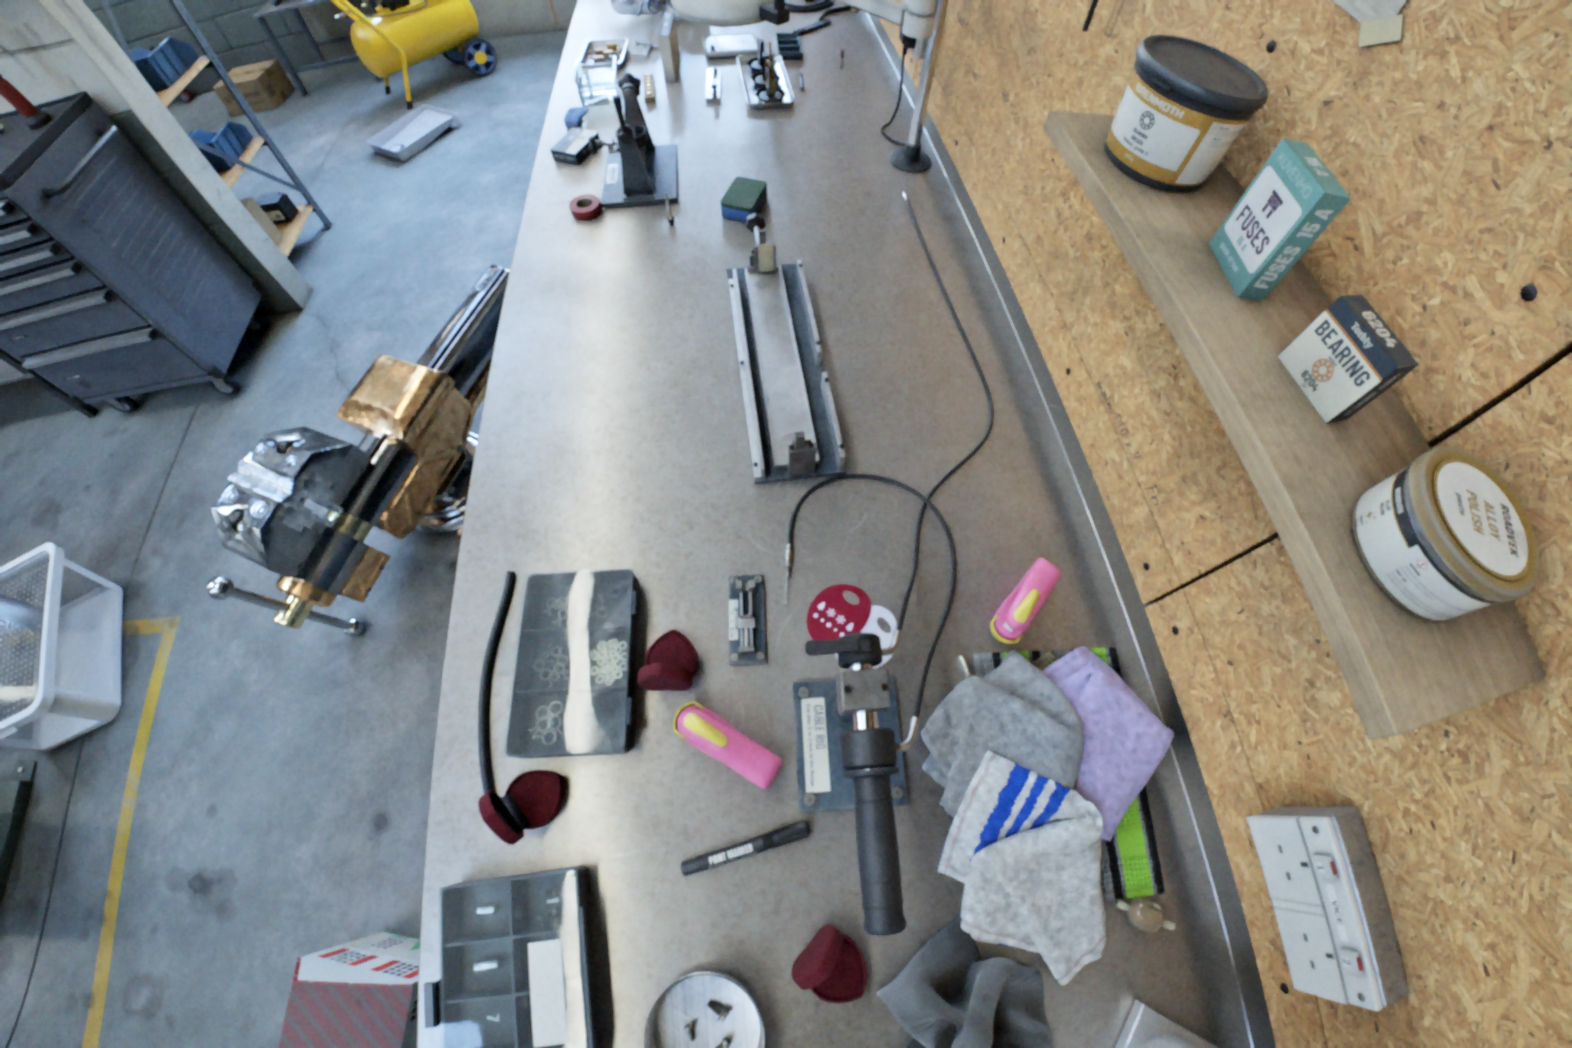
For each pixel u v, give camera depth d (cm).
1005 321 91.6
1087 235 65.6
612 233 98.1
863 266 96.2
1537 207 22.0
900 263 97.0
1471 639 25.2
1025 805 53.7
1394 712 23.4
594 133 108.9
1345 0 29.5
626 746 58.0
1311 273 38.1
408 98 275.5
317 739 138.2
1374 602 26.0
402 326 204.7
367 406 135.0
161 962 110.0
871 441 79.5
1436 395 30.3
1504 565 21.8
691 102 120.2
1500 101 22.3
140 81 128.1
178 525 163.8
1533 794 24.6
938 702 63.7
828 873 55.5
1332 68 32.4
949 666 65.6
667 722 61.6
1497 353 26.0
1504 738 26.8
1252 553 47.3
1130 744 56.9
